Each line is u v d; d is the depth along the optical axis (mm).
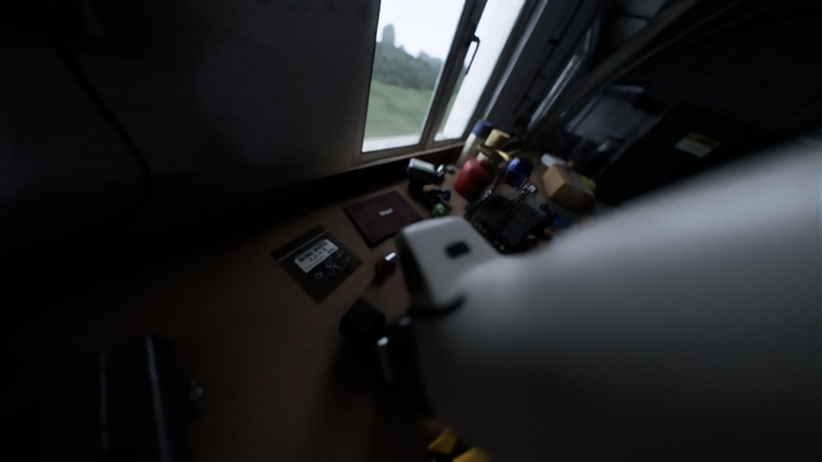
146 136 230
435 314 83
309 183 349
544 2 767
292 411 172
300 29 276
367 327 204
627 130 5666
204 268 238
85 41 145
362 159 626
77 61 168
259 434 157
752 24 3694
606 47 2548
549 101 2623
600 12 1369
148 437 122
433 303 91
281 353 201
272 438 157
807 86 3669
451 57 634
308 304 244
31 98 161
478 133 648
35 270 167
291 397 179
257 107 297
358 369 210
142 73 200
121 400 121
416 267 107
